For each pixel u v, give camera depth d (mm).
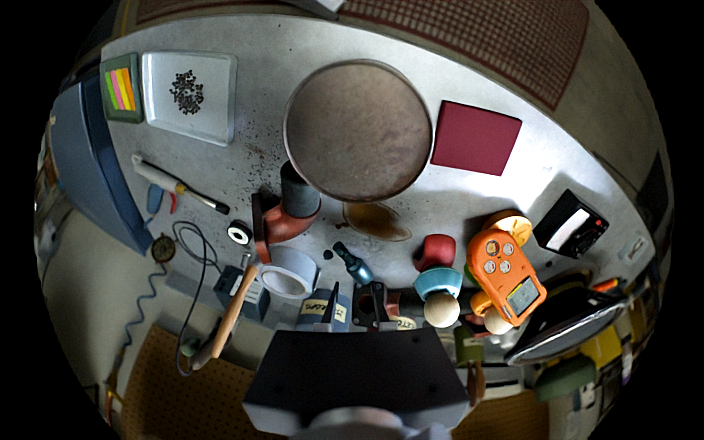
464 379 468
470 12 632
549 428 397
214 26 153
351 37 161
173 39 156
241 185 295
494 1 562
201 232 372
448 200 265
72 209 486
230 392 407
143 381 315
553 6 444
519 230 256
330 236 340
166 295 544
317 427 71
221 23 151
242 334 555
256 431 354
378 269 381
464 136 196
